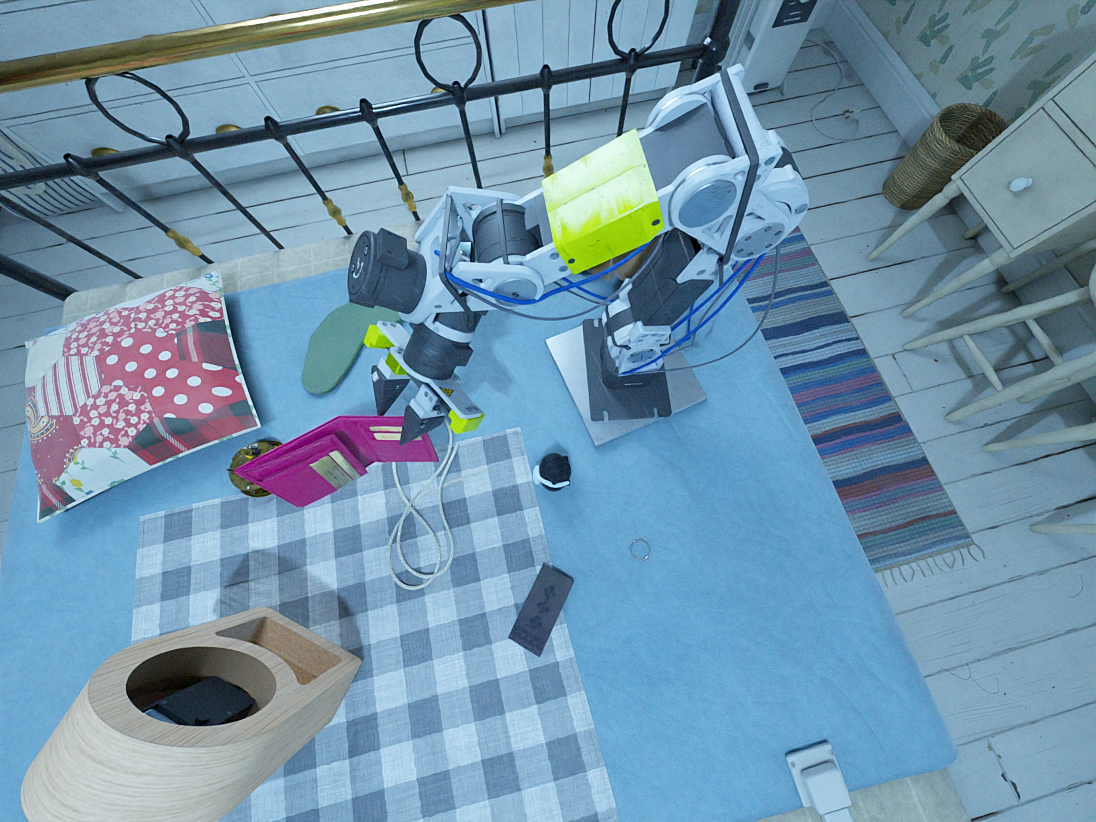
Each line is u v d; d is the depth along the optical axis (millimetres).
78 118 1192
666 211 254
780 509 550
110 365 537
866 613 502
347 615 515
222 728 315
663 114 245
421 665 497
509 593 521
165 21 1045
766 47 1377
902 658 488
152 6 1014
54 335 571
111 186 556
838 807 430
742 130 221
